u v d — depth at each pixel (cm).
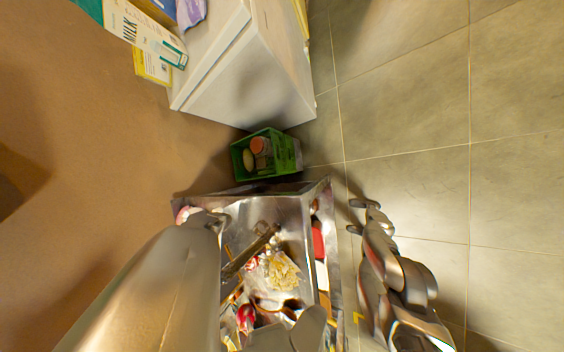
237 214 37.0
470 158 59.6
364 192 87.7
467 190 61.6
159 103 58.7
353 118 84.2
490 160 56.3
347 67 81.2
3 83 30.1
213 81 45.8
